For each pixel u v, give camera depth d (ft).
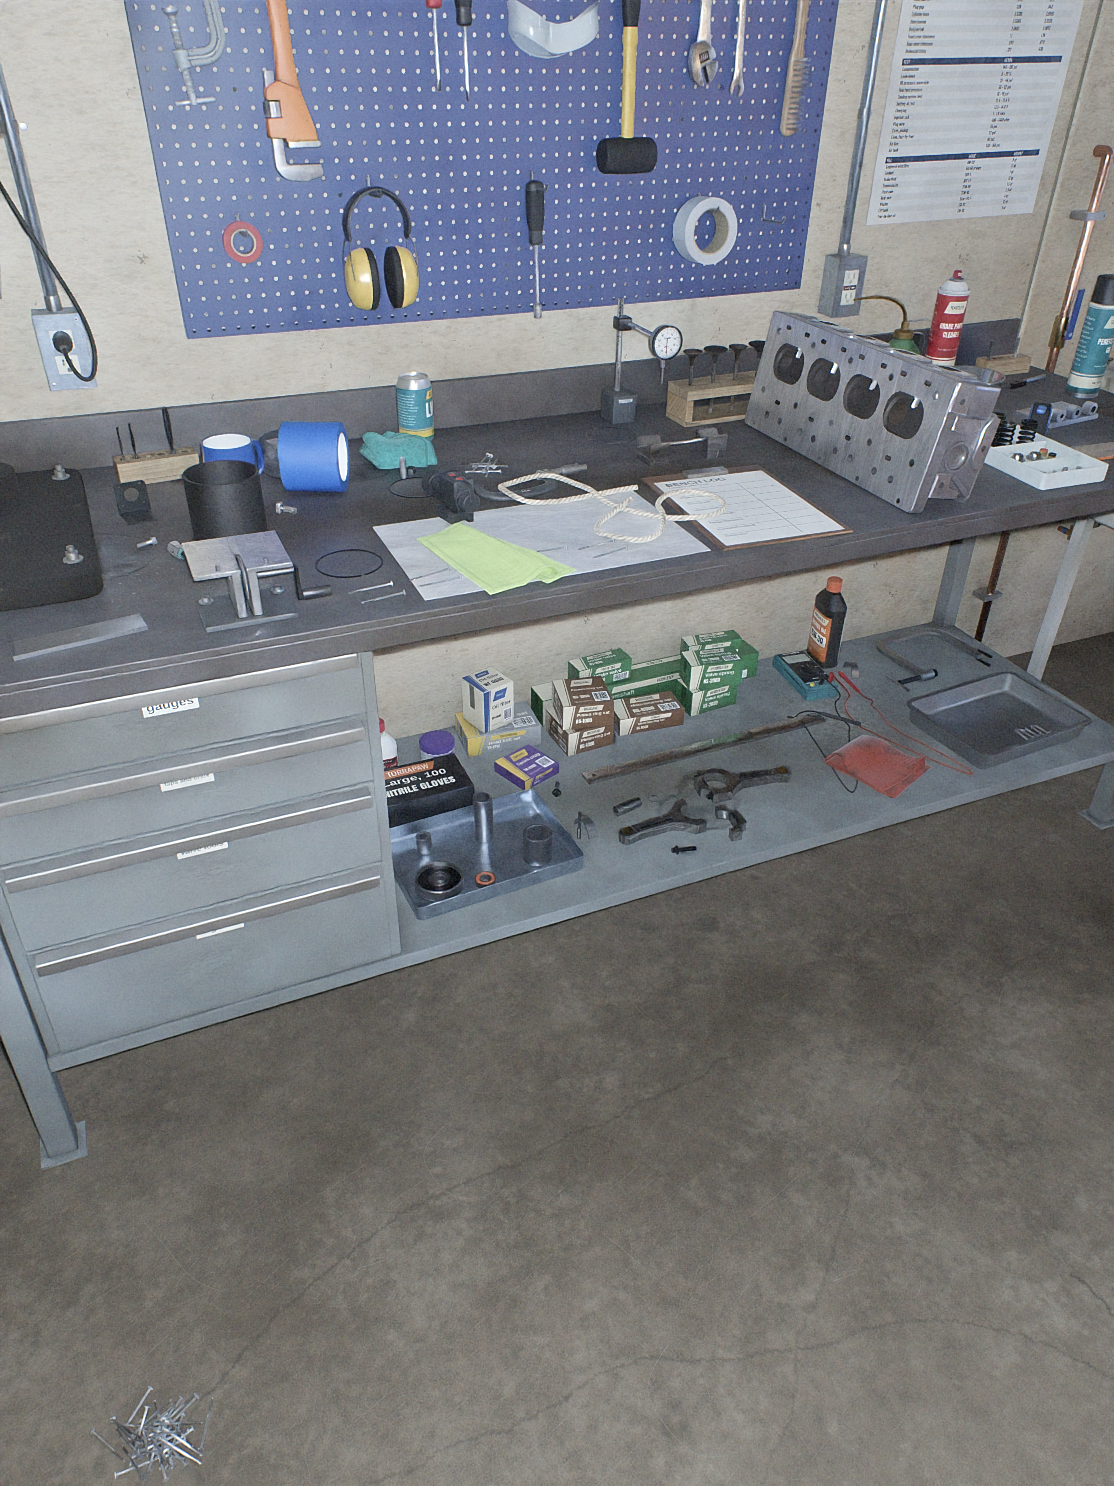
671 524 5.679
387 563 5.234
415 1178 5.763
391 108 6.009
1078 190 8.121
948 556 9.291
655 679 8.348
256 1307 5.193
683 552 5.382
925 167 7.500
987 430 5.704
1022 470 6.254
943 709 8.377
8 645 4.460
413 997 6.814
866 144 7.249
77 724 4.586
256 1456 4.674
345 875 5.579
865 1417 4.834
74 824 4.823
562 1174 5.793
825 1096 6.238
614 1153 5.904
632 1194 5.702
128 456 6.034
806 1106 6.179
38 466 6.119
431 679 8.039
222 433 6.421
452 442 6.733
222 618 4.675
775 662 8.874
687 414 7.001
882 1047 6.542
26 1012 5.273
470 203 6.350
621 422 7.092
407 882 6.628
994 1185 5.790
